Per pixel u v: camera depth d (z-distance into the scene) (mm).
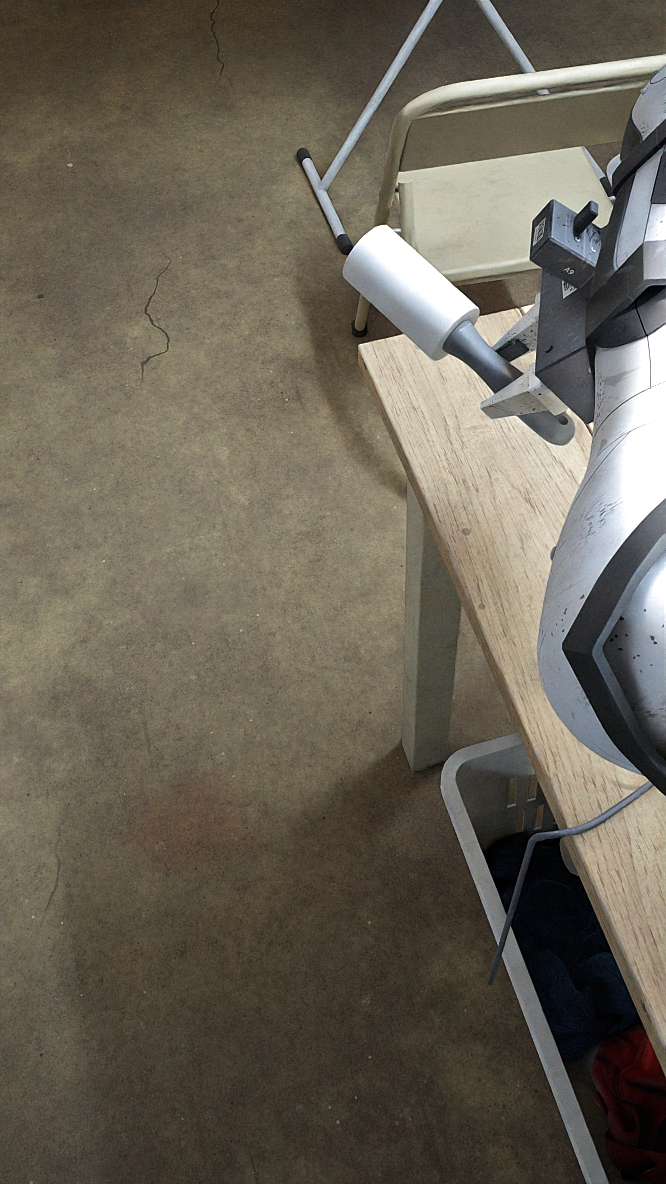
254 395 2155
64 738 1742
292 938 1548
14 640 1851
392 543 1935
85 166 2608
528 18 2906
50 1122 1424
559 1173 1367
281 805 1663
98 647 1837
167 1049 1470
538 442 970
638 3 2927
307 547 1938
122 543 1959
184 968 1530
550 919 1527
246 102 2734
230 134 2658
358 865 1604
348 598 1873
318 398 2143
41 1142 1411
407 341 1050
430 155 1524
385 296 824
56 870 1618
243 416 2124
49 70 2855
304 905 1574
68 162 2620
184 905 1581
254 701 1766
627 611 348
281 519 1976
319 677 1787
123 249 2426
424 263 824
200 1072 1452
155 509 2001
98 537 1969
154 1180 1381
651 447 394
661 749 360
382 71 2788
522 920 1515
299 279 2345
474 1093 1424
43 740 1741
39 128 2706
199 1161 1391
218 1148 1399
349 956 1530
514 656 847
